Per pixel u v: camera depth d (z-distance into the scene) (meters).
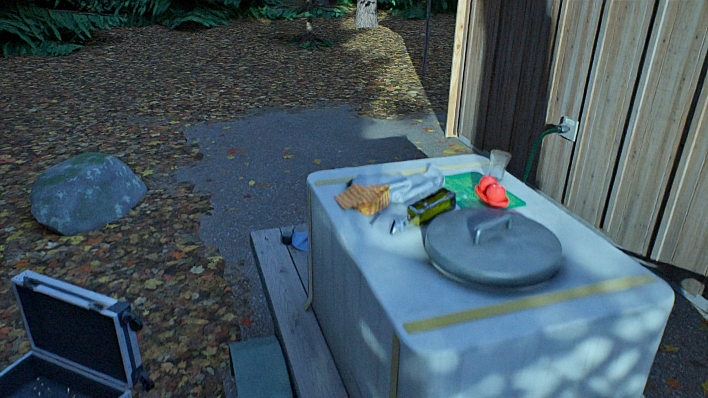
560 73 3.838
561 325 1.238
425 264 1.452
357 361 1.576
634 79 3.222
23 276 2.197
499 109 4.620
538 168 4.209
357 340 1.547
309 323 2.045
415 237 1.580
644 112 3.183
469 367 1.193
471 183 1.921
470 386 1.222
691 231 2.981
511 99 4.436
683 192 2.999
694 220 2.955
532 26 4.063
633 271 1.441
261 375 1.806
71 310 2.186
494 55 4.580
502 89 4.541
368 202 1.737
